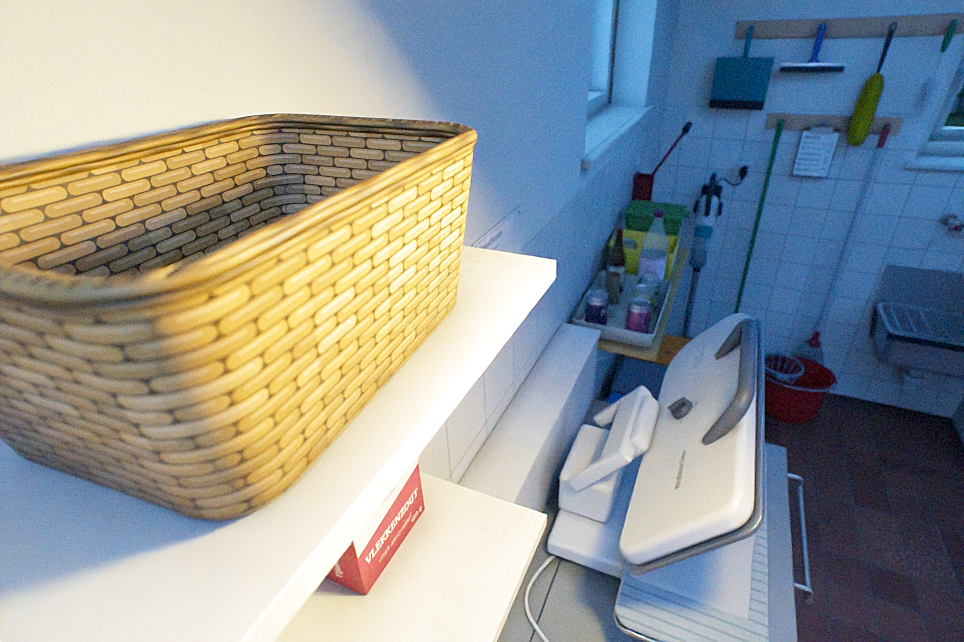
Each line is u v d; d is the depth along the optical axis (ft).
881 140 7.594
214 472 0.666
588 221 5.126
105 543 0.722
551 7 3.216
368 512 0.809
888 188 8.038
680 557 2.474
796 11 7.507
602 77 6.762
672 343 8.364
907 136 7.663
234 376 0.607
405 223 0.899
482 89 2.576
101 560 0.700
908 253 8.331
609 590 3.424
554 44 3.380
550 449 3.809
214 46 1.264
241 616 0.630
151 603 0.647
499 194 3.005
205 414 0.607
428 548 1.932
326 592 1.790
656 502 2.752
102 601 0.652
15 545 0.725
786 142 8.288
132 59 1.107
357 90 1.752
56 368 0.583
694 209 8.906
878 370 9.345
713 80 8.053
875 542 7.120
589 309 4.906
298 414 0.746
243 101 1.362
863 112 7.450
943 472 8.172
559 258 4.410
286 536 0.725
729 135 8.563
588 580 3.486
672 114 8.759
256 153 1.297
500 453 3.427
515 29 2.799
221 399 0.609
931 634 6.111
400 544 1.938
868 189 7.949
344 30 1.647
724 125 8.525
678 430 3.158
